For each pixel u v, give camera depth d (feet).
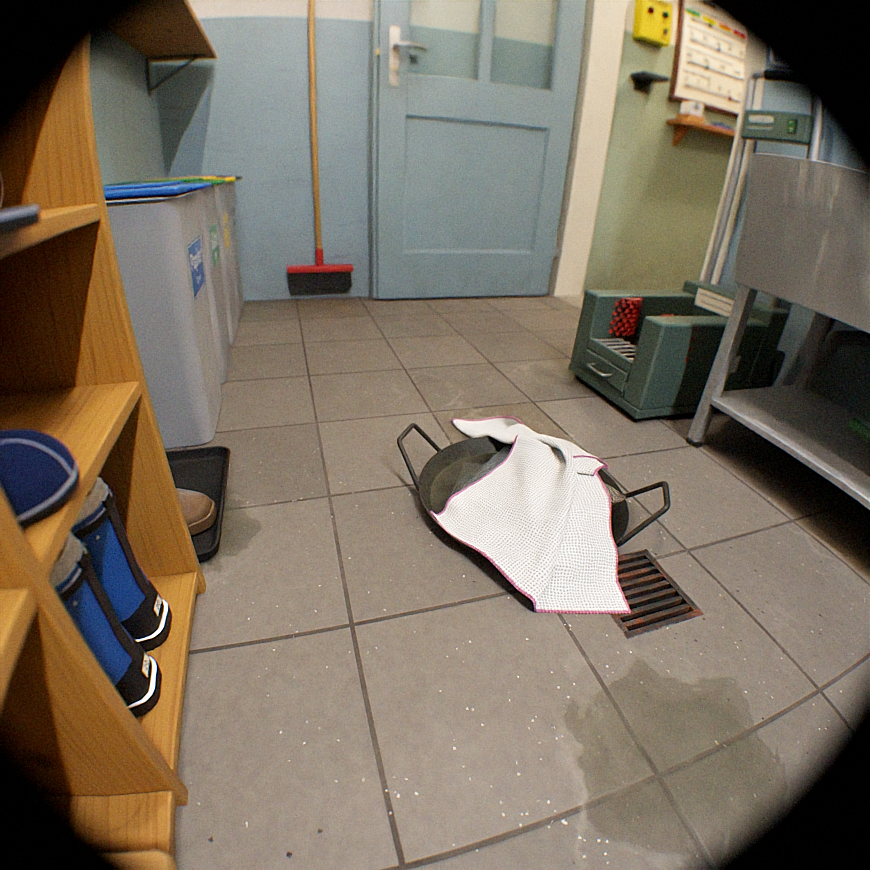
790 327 3.973
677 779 1.511
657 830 1.360
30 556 0.804
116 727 1.071
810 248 2.381
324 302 6.894
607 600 2.247
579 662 1.955
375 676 1.874
